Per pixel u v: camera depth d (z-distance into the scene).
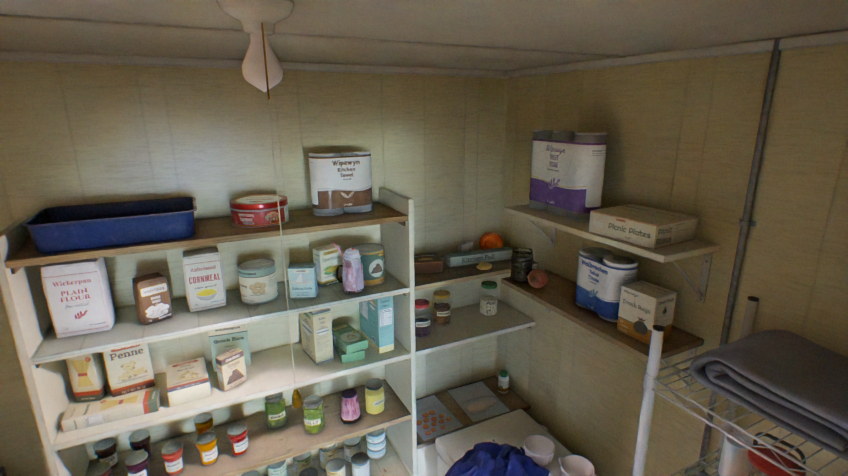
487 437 1.975
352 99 1.814
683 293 1.457
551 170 1.677
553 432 2.129
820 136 1.091
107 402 1.474
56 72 1.392
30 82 1.371
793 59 1.120
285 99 1.702
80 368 1.510
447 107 2.008
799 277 1.166
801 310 1.171
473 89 2.045
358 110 1.834
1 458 1.562
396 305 1.922
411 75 1.900
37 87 1.381
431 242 2.132
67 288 1.356
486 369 2.475
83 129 1.454
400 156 1.962
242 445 1.680
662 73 1.428
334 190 1.668
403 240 1.768
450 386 2.389
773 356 1.021
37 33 1.043
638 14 0.847
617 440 1.783
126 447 1.736
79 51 1.368
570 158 1.583
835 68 1.050
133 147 1.525
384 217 1.669
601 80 1.638
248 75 0.721
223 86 1.601
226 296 1.690
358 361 1.788
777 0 0.739
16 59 1.332
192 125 1.587
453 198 2.130
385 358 1.809
